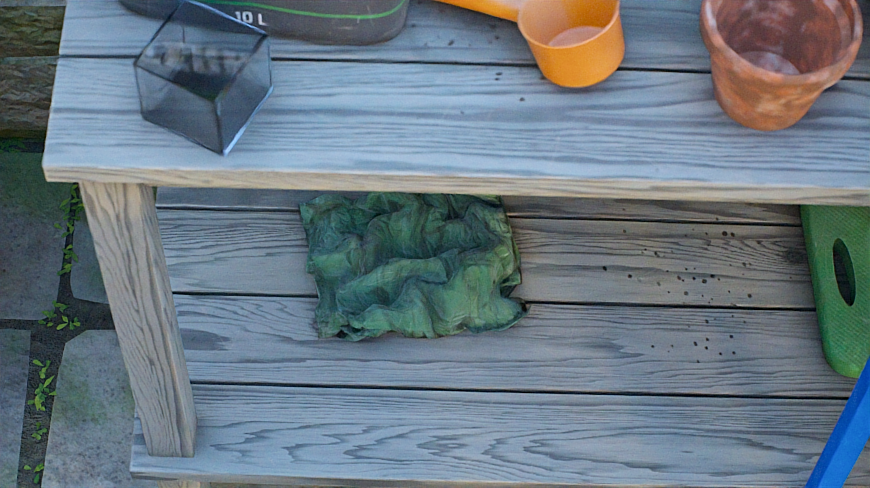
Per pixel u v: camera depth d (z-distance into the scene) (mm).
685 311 2143
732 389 2096
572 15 1561
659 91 1548
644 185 1513
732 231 2193
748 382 2100
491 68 1558
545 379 2102
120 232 1638
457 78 1553
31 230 2472
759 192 1515
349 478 2048
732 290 2156
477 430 2073
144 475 2059
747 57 1557
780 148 1521
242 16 1549
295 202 2212
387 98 1544
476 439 2068
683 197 1598
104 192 1581
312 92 1547
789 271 2167
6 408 2349
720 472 2048
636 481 2043
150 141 1524
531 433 2071
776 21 1533
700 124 1532
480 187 1524
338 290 2123
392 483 2055
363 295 2114
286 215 2203
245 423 2077
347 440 2067
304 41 1571
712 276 2164
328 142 1523
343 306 2120
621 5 1590
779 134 1528
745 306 2148
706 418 2079
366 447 2063
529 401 2089
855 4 1460
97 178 1528
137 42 1572
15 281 2435
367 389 2097
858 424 1810
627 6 1589
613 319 2138
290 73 1556
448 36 1574
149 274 1702
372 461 2056
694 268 2169
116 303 1752
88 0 1593
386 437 2069
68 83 1552
